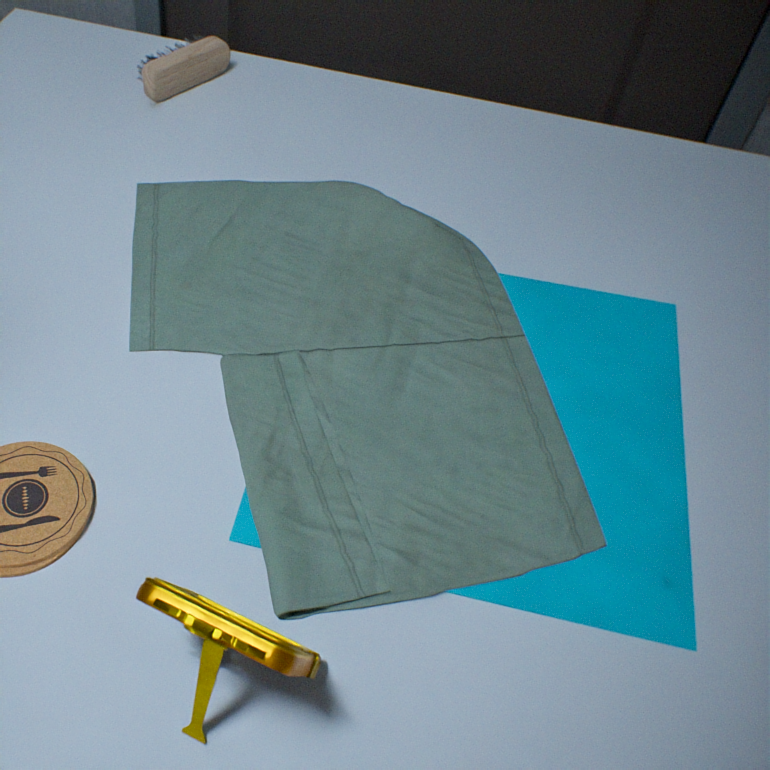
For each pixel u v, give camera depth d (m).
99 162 0.848
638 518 0.596
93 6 1.420
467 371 0.676
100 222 0.792
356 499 0.602
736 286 0.741
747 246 0.773
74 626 0.549
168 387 0.671
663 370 0.680
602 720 0.512
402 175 0.836
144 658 0.536
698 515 0.600
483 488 0.609
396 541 0.582
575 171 0.840
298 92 0.925
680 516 0.597
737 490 0.613
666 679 0.528
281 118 0.895
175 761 0.498
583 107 1.247
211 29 1.374
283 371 0.673
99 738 0.506
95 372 0.680
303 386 0.663
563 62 1.211
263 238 0.775
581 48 1.188
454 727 0.510
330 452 0.625
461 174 0.837
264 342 0.697
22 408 0.658
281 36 1.339
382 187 0.825
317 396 0.659
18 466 0.614
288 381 0.667
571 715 0.514
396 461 0.623
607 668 0.532
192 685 0.525
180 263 0.755
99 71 0.950
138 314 0.717
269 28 1.336
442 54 1.266
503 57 1.237
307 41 1.329
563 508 0.598
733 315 0.720
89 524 0.595
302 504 0.597
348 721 0.512
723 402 0.662
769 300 0.731
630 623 0.548
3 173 0.837
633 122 1.237
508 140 0.872
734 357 0.691
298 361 0.679
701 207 0.807
